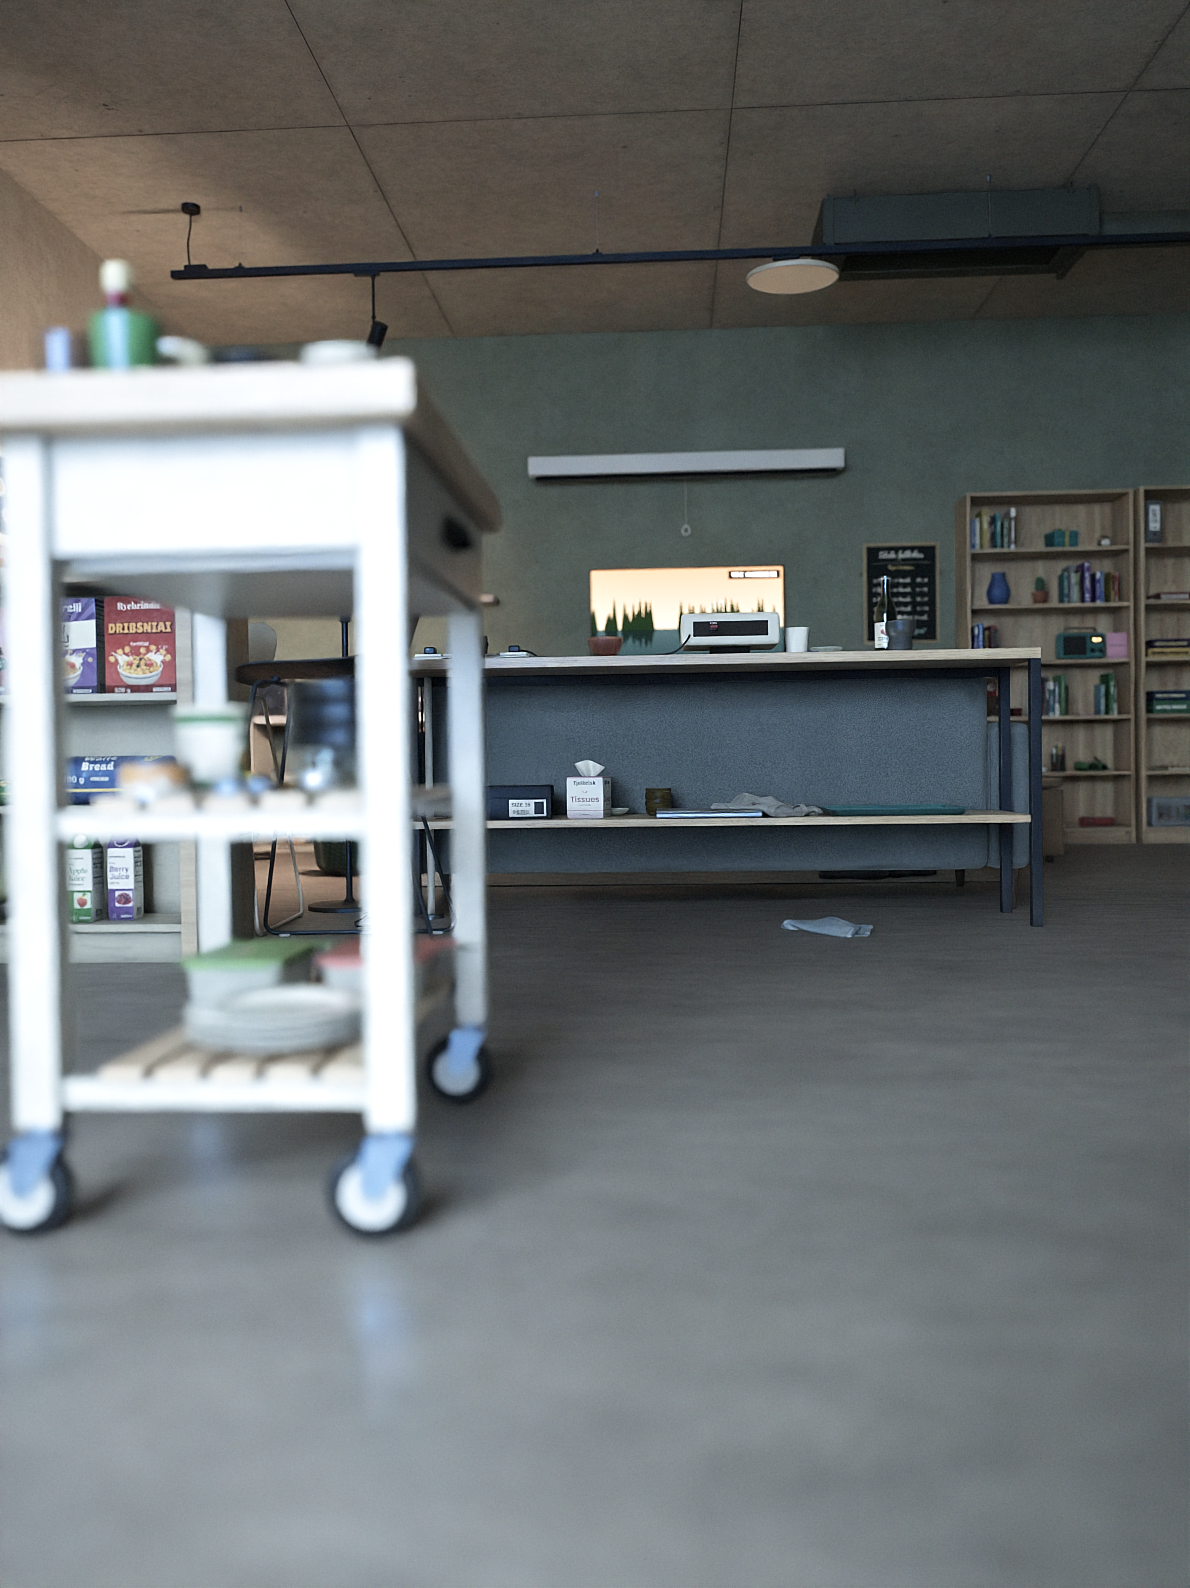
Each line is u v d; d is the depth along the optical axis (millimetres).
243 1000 1481
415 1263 1245
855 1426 929
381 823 1280
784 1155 1567
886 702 4014
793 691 4031
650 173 5404
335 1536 806
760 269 5380
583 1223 1346
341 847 5530
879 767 4018
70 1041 1338
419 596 1588
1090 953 3124
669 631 7326
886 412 7309
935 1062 2033
